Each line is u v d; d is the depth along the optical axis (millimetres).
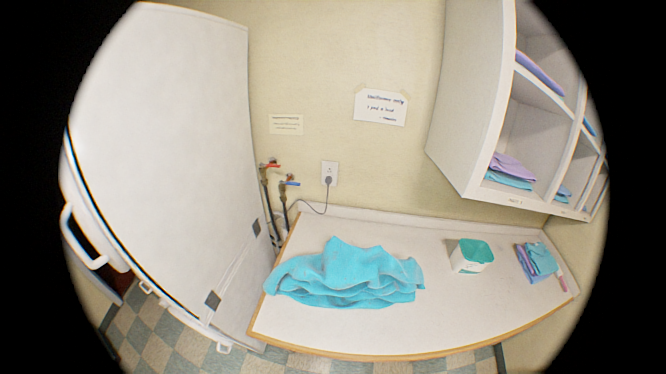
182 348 675
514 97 371
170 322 806
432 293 512
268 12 397
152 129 223
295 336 390
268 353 866
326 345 375
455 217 770
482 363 644
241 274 660
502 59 170
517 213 683
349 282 418
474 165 310
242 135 575
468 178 332
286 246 675
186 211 362
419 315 447
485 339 317
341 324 433
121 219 170
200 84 319
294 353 898
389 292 449
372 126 611
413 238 747
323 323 433
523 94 282
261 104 614
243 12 390
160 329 709
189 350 688
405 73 484
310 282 450
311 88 563
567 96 150
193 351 696
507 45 147
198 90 320
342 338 395
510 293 437
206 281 435
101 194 123
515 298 409
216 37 295
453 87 382
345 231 770
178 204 332
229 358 756
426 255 663
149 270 229
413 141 614
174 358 571
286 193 839
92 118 78
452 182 404
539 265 423
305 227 774
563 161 219
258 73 543
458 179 375
